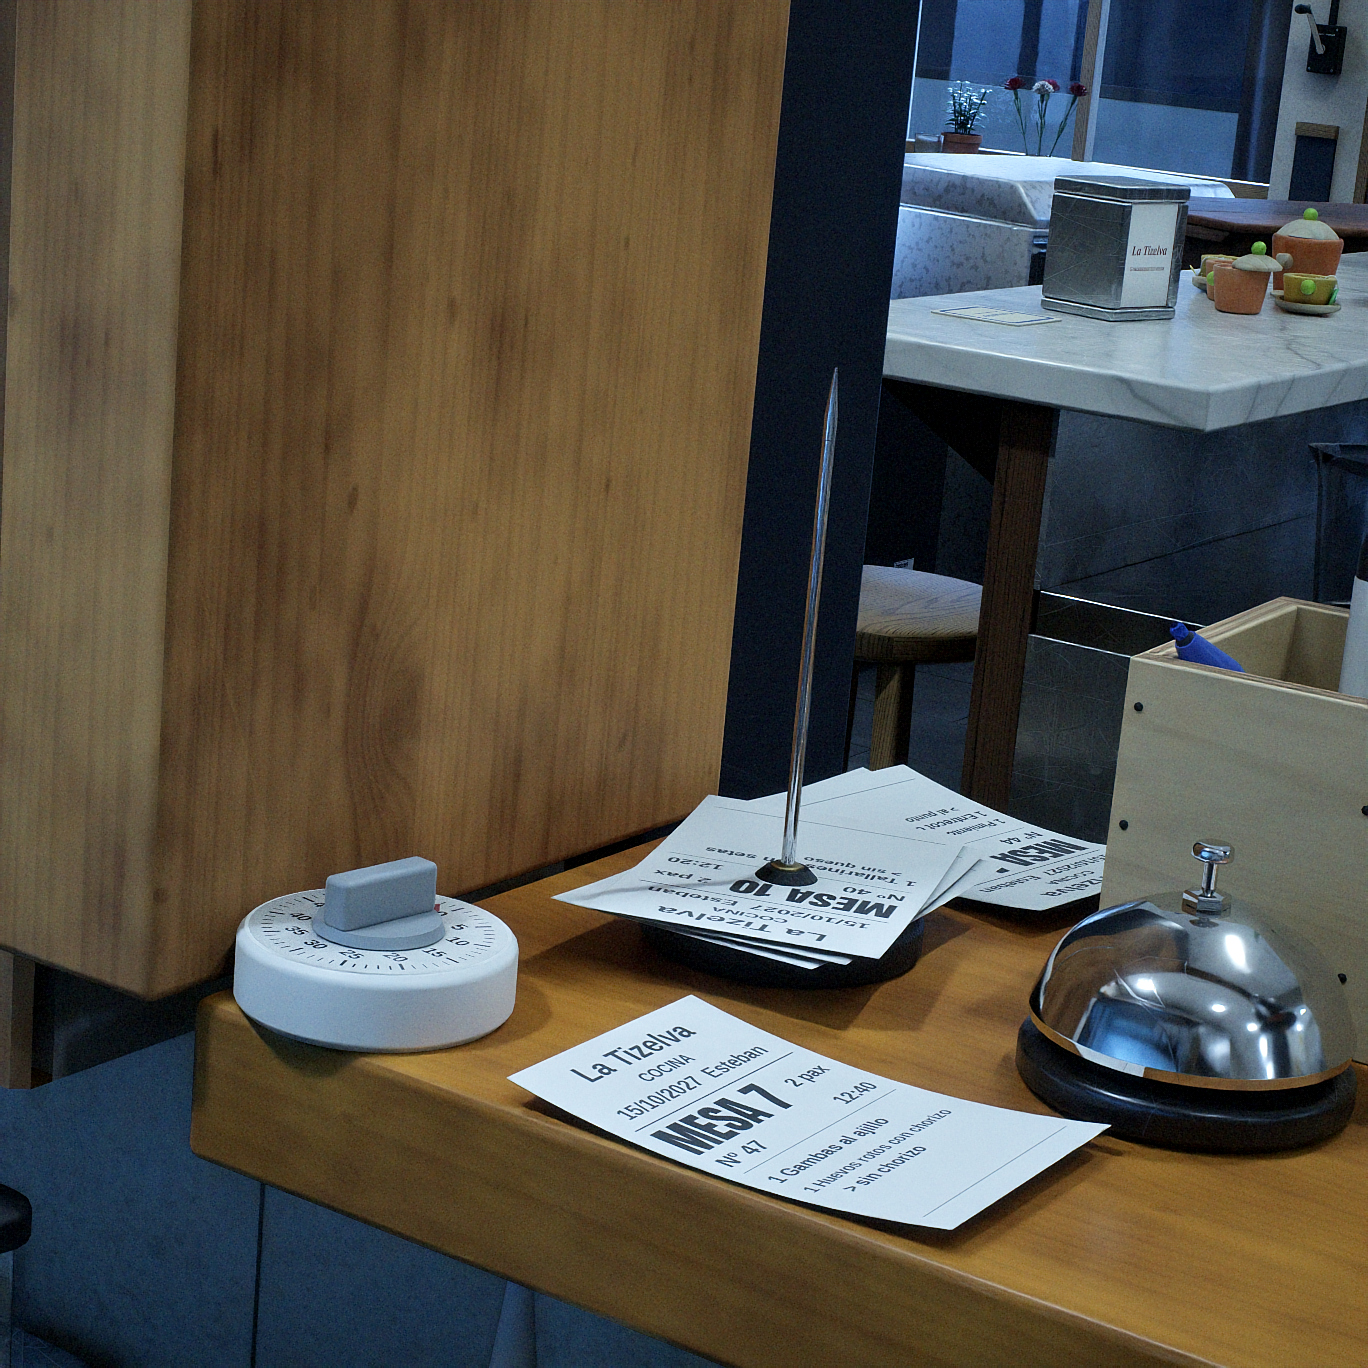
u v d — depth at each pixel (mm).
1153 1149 712
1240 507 2885
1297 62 7557
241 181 712
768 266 968
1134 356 2568
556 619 858
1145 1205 680
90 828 748
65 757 749
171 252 702
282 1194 892
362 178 748
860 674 6011
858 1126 708
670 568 902
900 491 5977
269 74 712
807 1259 660
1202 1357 609
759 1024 772
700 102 864
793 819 827
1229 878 791
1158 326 2801
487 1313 852
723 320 898
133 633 728
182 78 692
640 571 889
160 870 739
